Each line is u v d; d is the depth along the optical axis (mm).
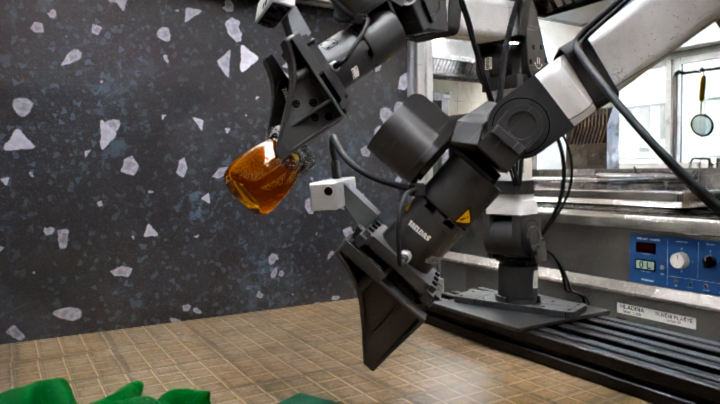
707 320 1735
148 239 1024
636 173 2595
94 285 983
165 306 1043
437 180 540
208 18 1063
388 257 535
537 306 901
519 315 887
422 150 529
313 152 1178
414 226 539
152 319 1033
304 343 915
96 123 975
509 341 857
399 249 492
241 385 735
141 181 1015
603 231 2033
